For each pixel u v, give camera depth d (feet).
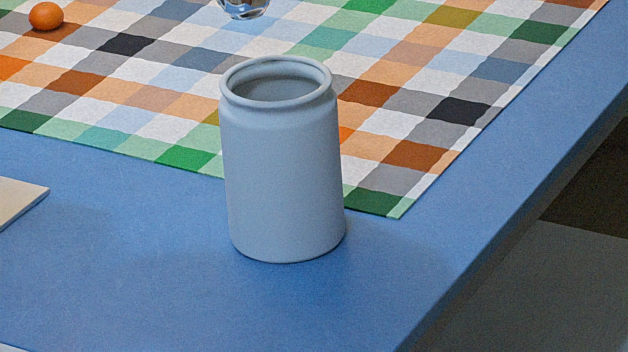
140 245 7.531
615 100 8.423
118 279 7.318
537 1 9.325
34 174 8.097
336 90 8.601
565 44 8.885
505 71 8.671
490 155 8.011
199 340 6.919
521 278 10.151
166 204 7.806
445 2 9.378
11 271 7.416
